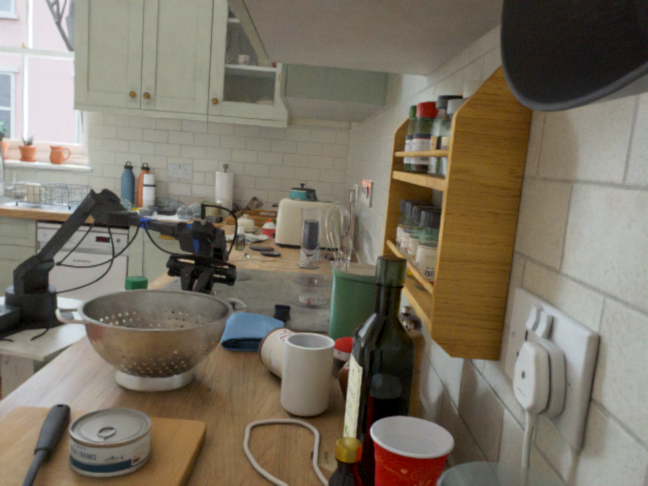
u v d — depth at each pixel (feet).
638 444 1.127
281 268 6.101
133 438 1.981
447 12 2.107
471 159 1.826
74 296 9.439
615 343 1.237
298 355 2.607
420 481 1.723
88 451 1.936
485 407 2.036
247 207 10.989
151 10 9.548
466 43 2.600
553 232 1.590
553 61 0.663
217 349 3.479
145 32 9.600
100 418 2.128
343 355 3.126
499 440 1.875
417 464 1.700
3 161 10.593
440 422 2.632
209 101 9.788
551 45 0.695
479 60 2.456
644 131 1.190
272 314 4.261
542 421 1.566
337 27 2.494
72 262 9.352
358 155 8.417
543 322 1.496
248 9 2.306
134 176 10.785
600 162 1.361
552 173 1.626
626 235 1.227
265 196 11.110
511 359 1.747
